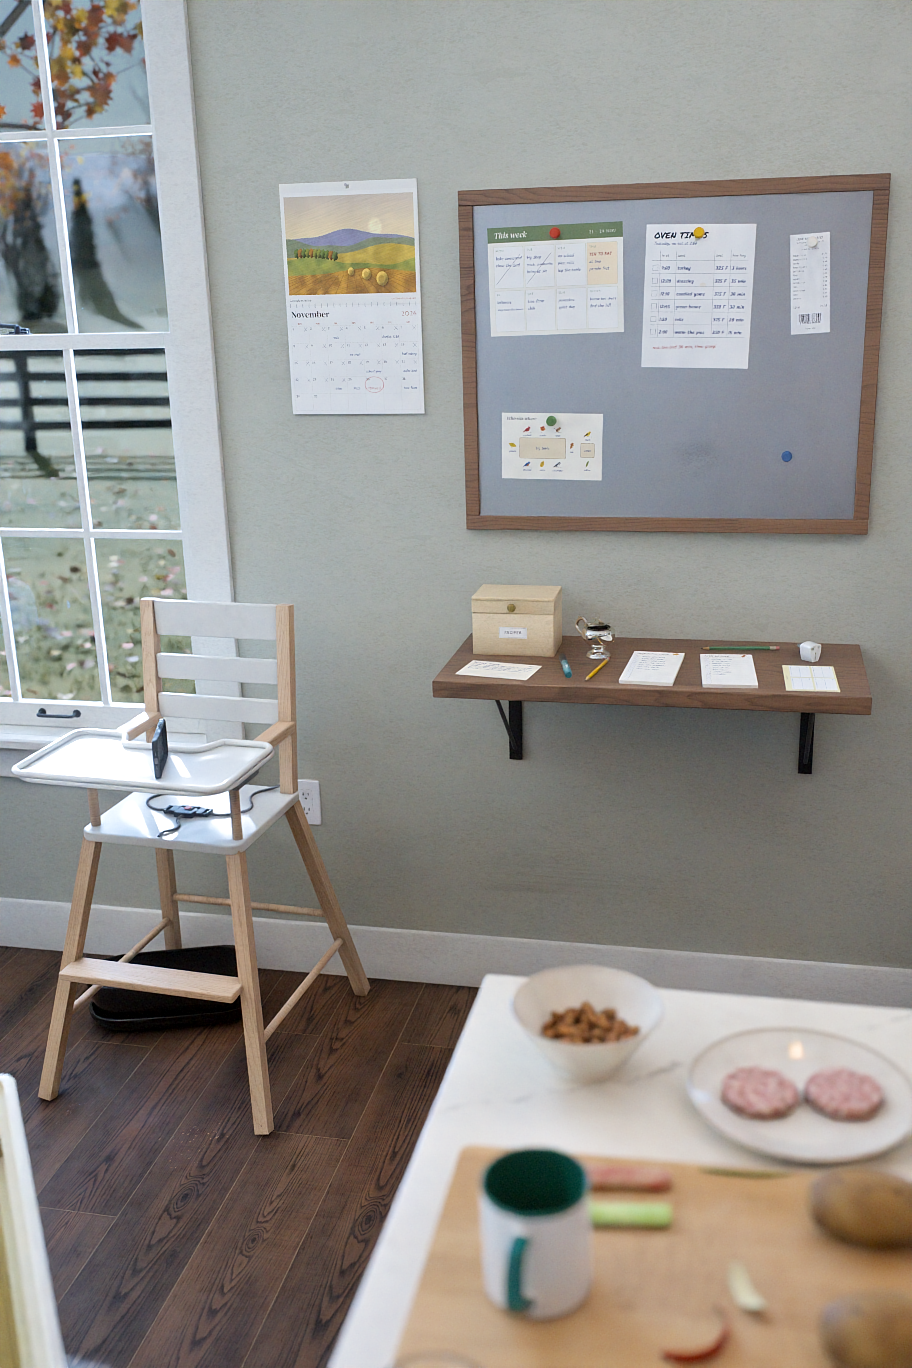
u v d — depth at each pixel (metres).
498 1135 1.243
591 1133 1.242
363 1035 3.102
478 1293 1.020
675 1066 1.342
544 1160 1.036
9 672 3.407
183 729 3.340
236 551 3.104
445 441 2.922
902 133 2.556
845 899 3.041
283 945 3.381
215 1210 2.533
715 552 2.869
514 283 2.779
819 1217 1.047
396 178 2.779
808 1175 1.133
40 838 3.459
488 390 2.857
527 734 3.086
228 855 2.738
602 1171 1.134
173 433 3.112
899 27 2.504
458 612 3.033
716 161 2.639
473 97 2.700
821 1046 1.343
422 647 3.077
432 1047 3.046
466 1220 1.099
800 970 3.101
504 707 3.078
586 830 3.126
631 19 2.596
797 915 3.078
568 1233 0.971
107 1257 2.418
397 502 2.986
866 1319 0.914
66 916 3.497
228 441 3.028
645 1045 1.380
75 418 3.161
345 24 2.710
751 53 2.570
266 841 3.318
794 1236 1.063
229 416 3.010
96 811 2.831
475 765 3.137
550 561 2.952
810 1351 0.950
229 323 2.946
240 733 3.223
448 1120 1.267
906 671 2.858
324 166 2.802
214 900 3.241
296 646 3.143
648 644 2.903
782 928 3.095
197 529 3.089
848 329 2.669
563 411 2.837
